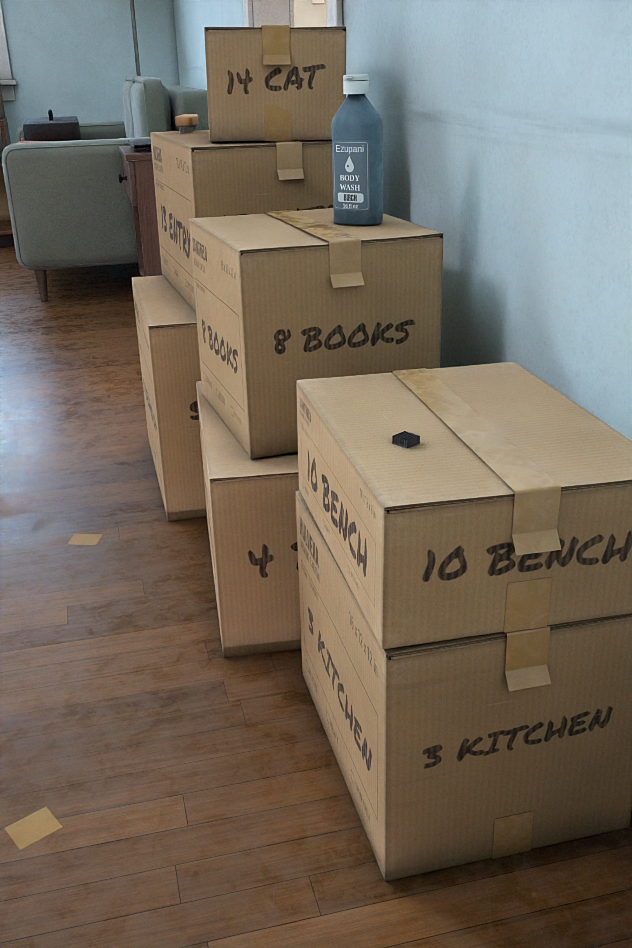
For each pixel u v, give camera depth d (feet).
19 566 5.788
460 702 3.239
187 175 5.598
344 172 4.665
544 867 3.541
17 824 3.812
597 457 3.211
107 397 8.696
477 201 4.993
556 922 3.315
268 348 4.419
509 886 3.464
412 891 3.455
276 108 5.558
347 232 4.578
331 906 3.403
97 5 16.296
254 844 3.682
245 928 3.326
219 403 5.106
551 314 4.343
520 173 4.473
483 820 3.495
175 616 5.217
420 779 3.335
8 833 3.769
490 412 3.636
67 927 3.349
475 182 4.988
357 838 3.697
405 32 5.719
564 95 3.992
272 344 4.418
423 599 3.043
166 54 16.860
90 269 14.206
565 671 3.303
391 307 4.548
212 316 4.924
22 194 11.564
